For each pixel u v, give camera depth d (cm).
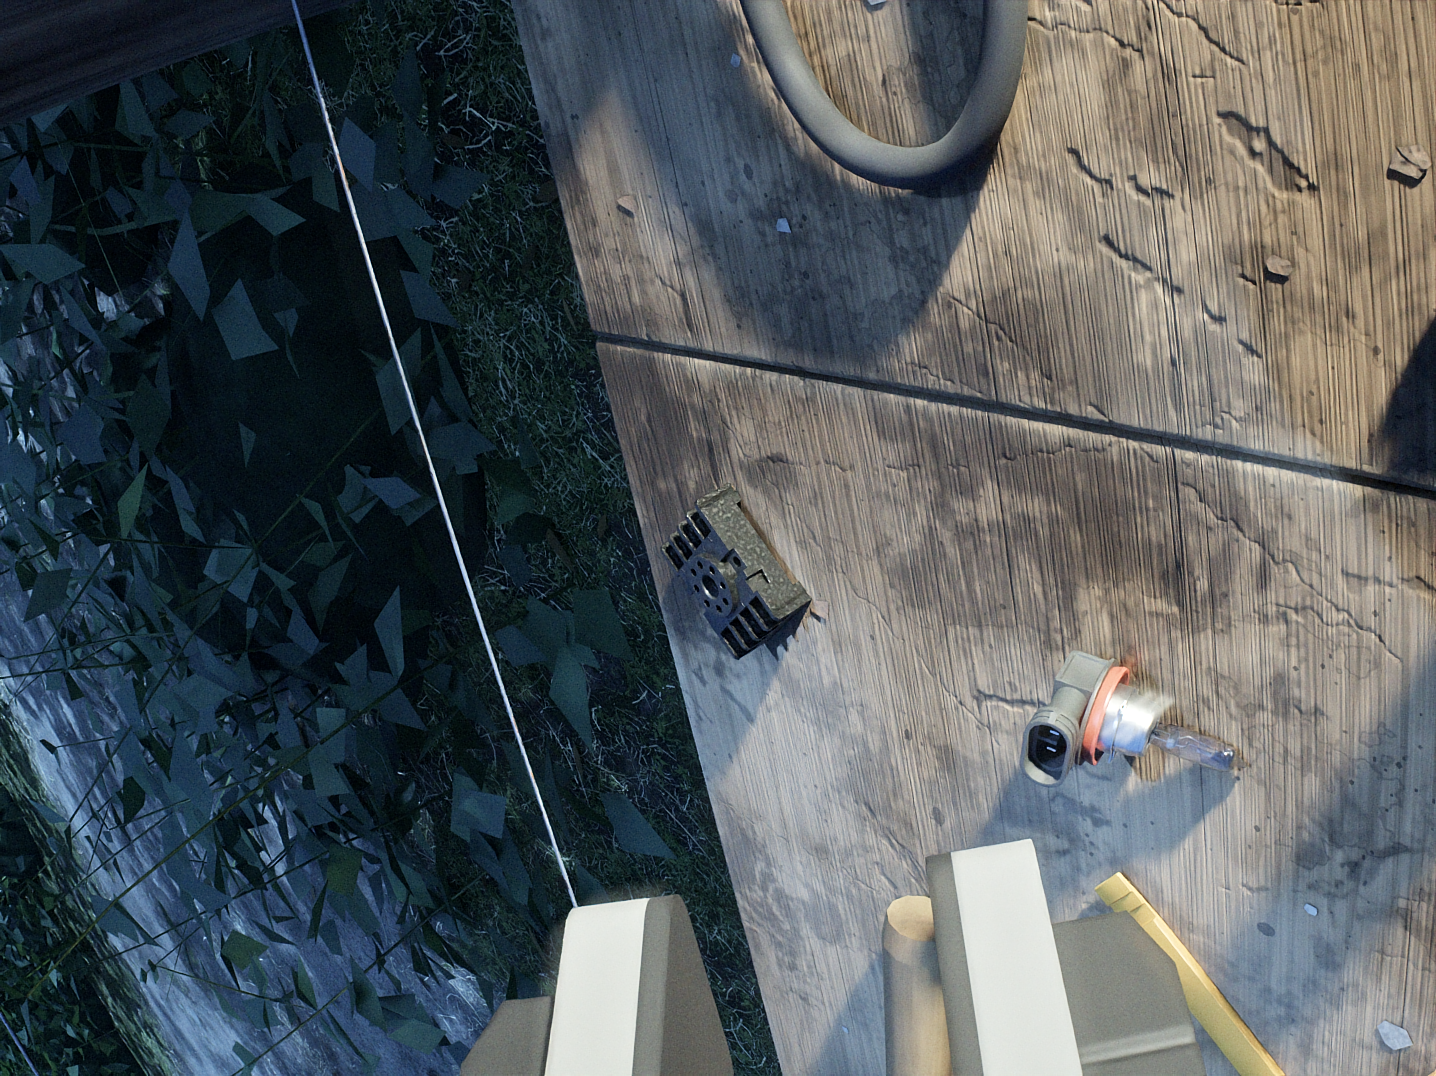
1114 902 48.1
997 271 41.3
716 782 65.7
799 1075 72.2
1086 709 41.8
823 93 42.4
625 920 9.1
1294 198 33.2
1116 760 45.8
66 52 55.0
